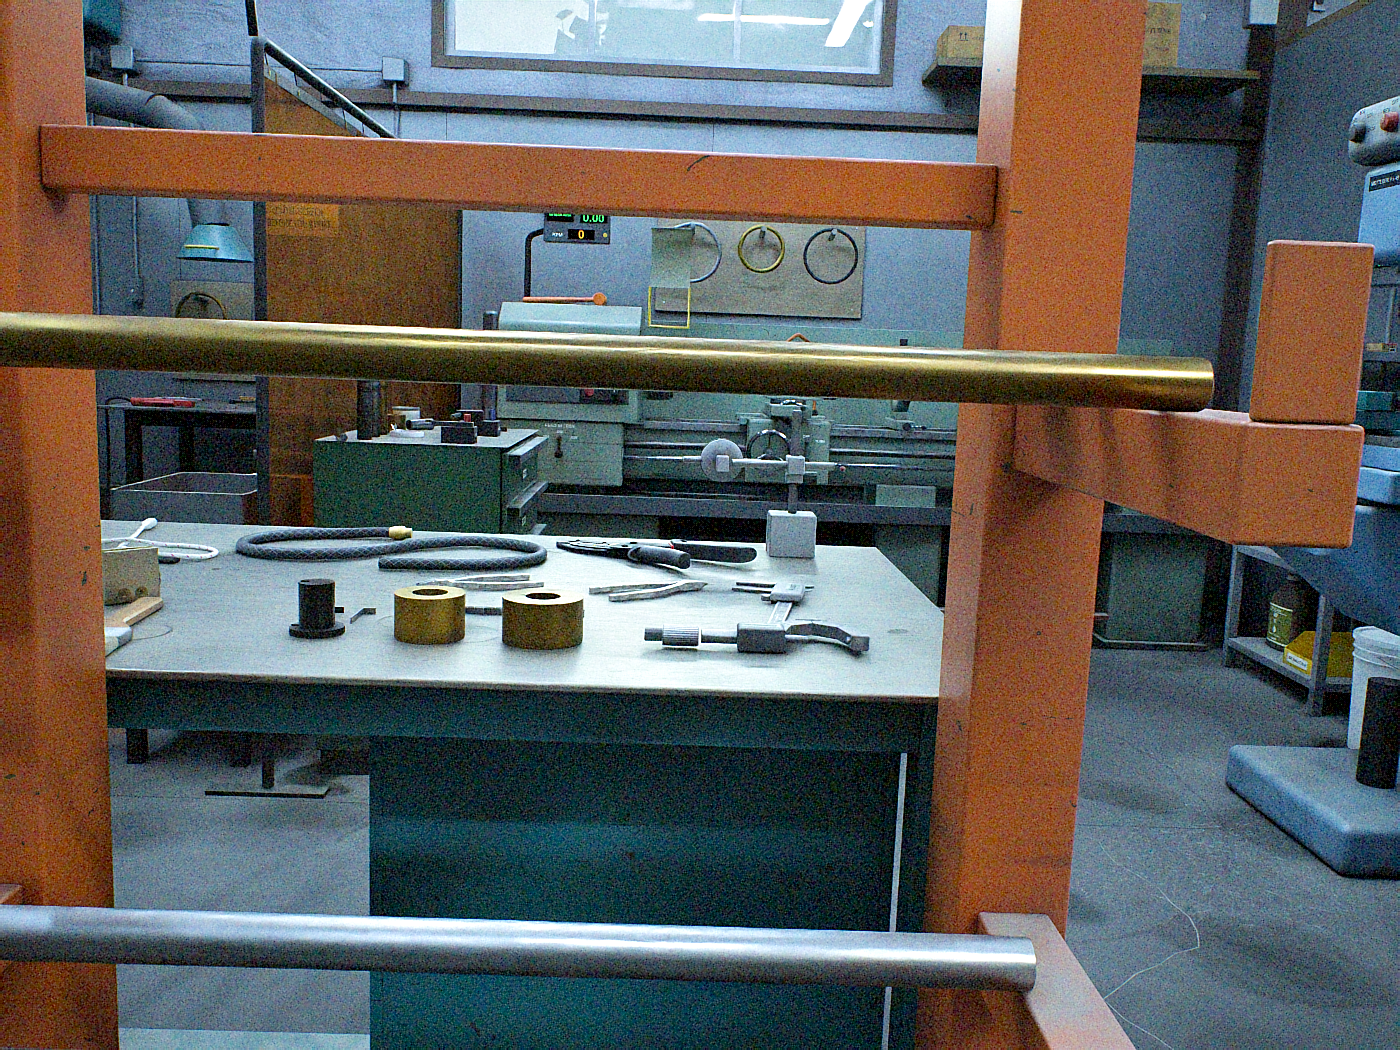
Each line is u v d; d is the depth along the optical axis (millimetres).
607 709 973
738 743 979
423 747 1037
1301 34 5056
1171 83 5332
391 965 719
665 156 794
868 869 1060
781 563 1523
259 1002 2121
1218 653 5048
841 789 1049
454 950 718
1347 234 4653
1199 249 5636
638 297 5627
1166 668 4759
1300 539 482
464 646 1042
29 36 771
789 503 1582
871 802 1051
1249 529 481
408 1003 1072
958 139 5545
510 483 3204
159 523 1651
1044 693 821
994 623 813
